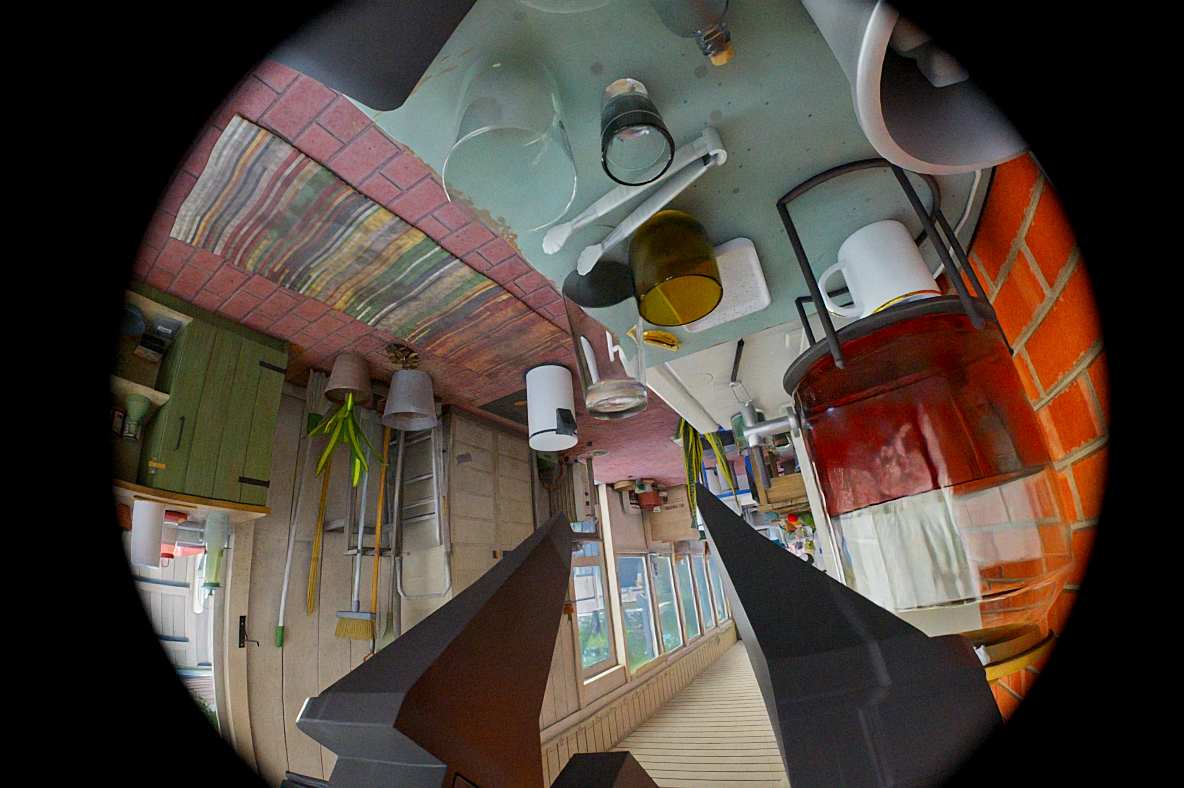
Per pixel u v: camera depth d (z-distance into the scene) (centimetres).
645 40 25.1
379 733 6.8
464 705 8.2
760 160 34.7
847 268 45.0
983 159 19.3
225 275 142.8
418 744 6.9
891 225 41.8
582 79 27.1
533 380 236.5
